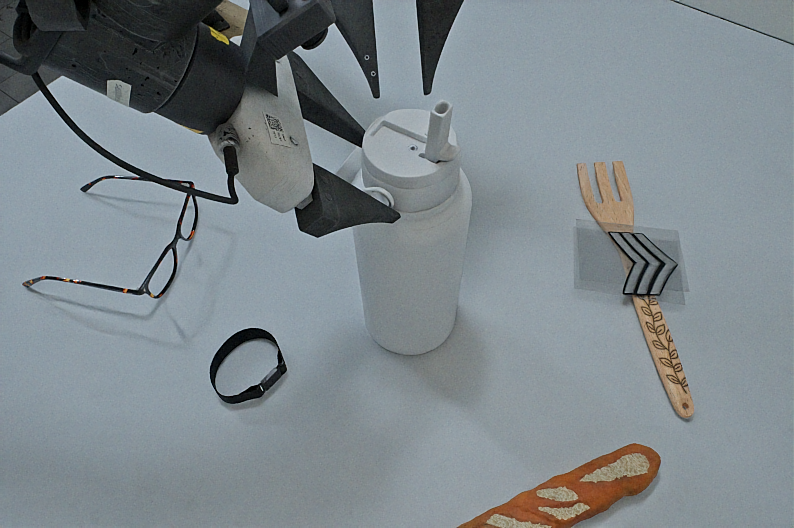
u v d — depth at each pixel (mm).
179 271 629
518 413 538
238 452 525
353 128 404
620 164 677
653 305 579
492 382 554
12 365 575
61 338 589
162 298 611
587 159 699
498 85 771
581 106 747
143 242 650
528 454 518
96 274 629
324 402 548
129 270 631
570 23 836
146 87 268
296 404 547
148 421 542
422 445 525
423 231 406
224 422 540
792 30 790
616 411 537
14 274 631
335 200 327
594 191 673
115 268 632
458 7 422
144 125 747
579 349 570
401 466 515
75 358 577
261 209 671
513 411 539
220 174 700
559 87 767
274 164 297
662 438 523
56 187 695
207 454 525
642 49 803
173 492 508
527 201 668
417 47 816
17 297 616
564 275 615
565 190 675
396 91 770
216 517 496
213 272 627
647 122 729
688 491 499
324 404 547
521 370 560
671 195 668
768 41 806
